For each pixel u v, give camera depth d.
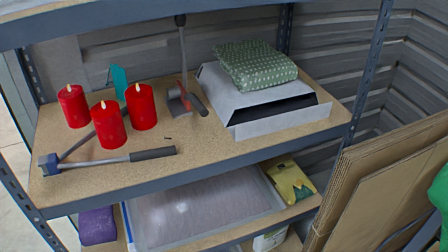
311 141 0.804
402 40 1.442
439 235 1.439
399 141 0.579
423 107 1.423
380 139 0.587
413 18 1.336
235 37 1.051
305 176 1.149
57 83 0.888
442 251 0.616
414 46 1.396
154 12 0.441
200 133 0.780
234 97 0.811
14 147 1.993
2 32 0.358
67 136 0.763
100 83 0.952
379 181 0.561
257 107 0.867
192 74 1.011
